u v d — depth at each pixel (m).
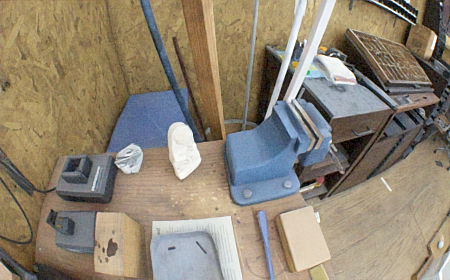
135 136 0.653
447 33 0.777
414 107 0.617
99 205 0.252
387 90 0.628
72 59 0.400
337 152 0.893
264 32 0.878
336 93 0.573
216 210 0.276
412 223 0.818
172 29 0.769
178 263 0.197
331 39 0.964
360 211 1.032
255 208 0.281
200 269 0.194
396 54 0.829
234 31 0.846
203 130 0.832
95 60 0.555
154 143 0.629
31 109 0.226
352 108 0.509
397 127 0.757
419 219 0.818
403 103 0.602
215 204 0.285
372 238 0.843
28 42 0.186
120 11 0.631
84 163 0.247
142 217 0.252
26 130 0.205
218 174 0.332
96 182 0.248
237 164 0.268
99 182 0.249
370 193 1.136
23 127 0.195
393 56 0.797
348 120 0.518
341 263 0.760
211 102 0.380
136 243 0.189
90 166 0.265
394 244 0.744
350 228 0.944
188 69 0.934
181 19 0.747
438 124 0.958
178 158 0.280
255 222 0.261
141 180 0.309
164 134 0.665
